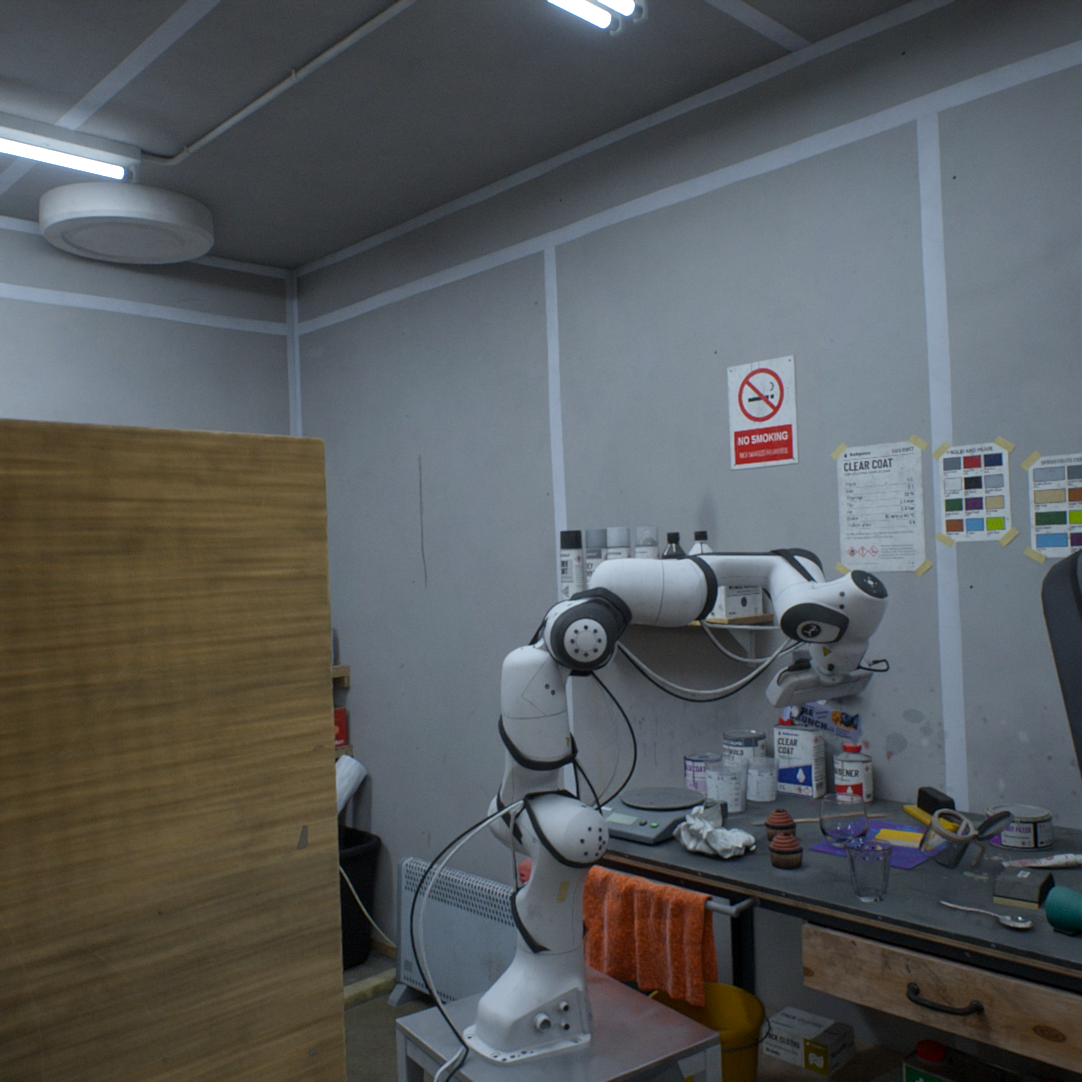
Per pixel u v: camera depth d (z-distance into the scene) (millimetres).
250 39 2360
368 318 3838
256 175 3183
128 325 3738
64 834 364
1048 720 2120
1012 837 1955
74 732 368
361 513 3896
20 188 3217
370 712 3879
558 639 1601
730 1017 2275
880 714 2388
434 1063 1636
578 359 3063
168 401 3834
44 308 3535
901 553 2342
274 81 2569
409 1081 1721
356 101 2698
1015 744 2169
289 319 4205
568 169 3078
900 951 1630
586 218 3027
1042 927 1564
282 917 423
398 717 3751
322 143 2959
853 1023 2454
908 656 2336
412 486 3663
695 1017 2301
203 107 2699
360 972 3664
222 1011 403
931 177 2275
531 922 1654
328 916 438
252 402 4077
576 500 3081
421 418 3618
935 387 2278
